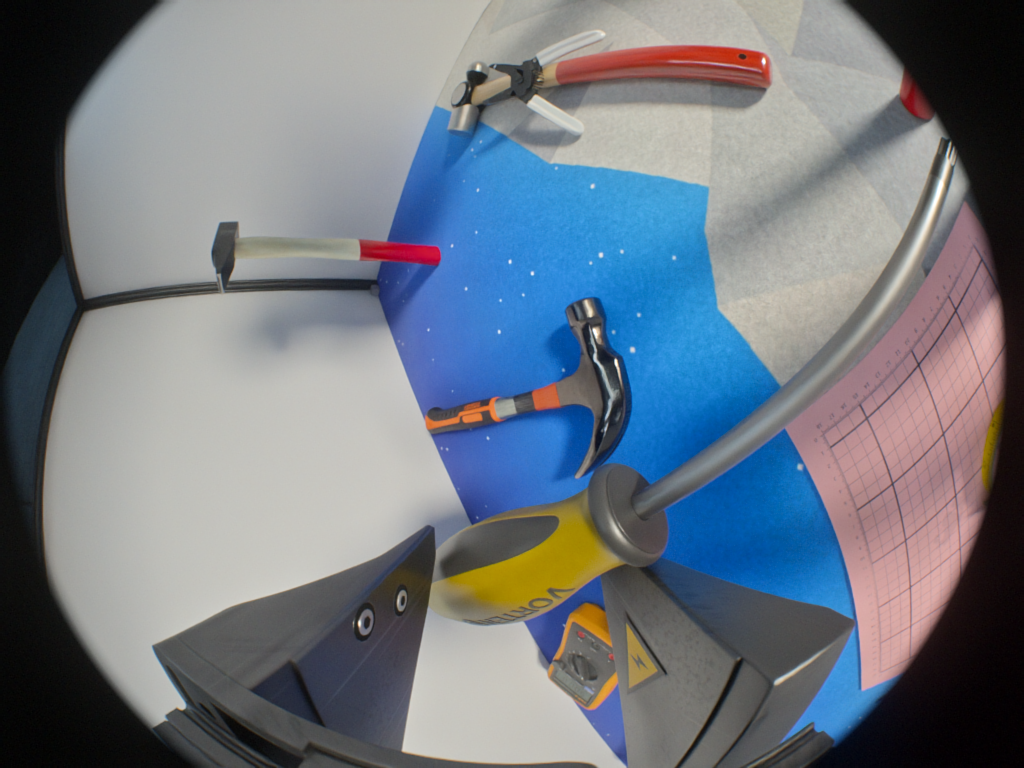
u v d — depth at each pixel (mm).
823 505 116
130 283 315
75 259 160
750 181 138
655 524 59
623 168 209
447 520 433
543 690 294
